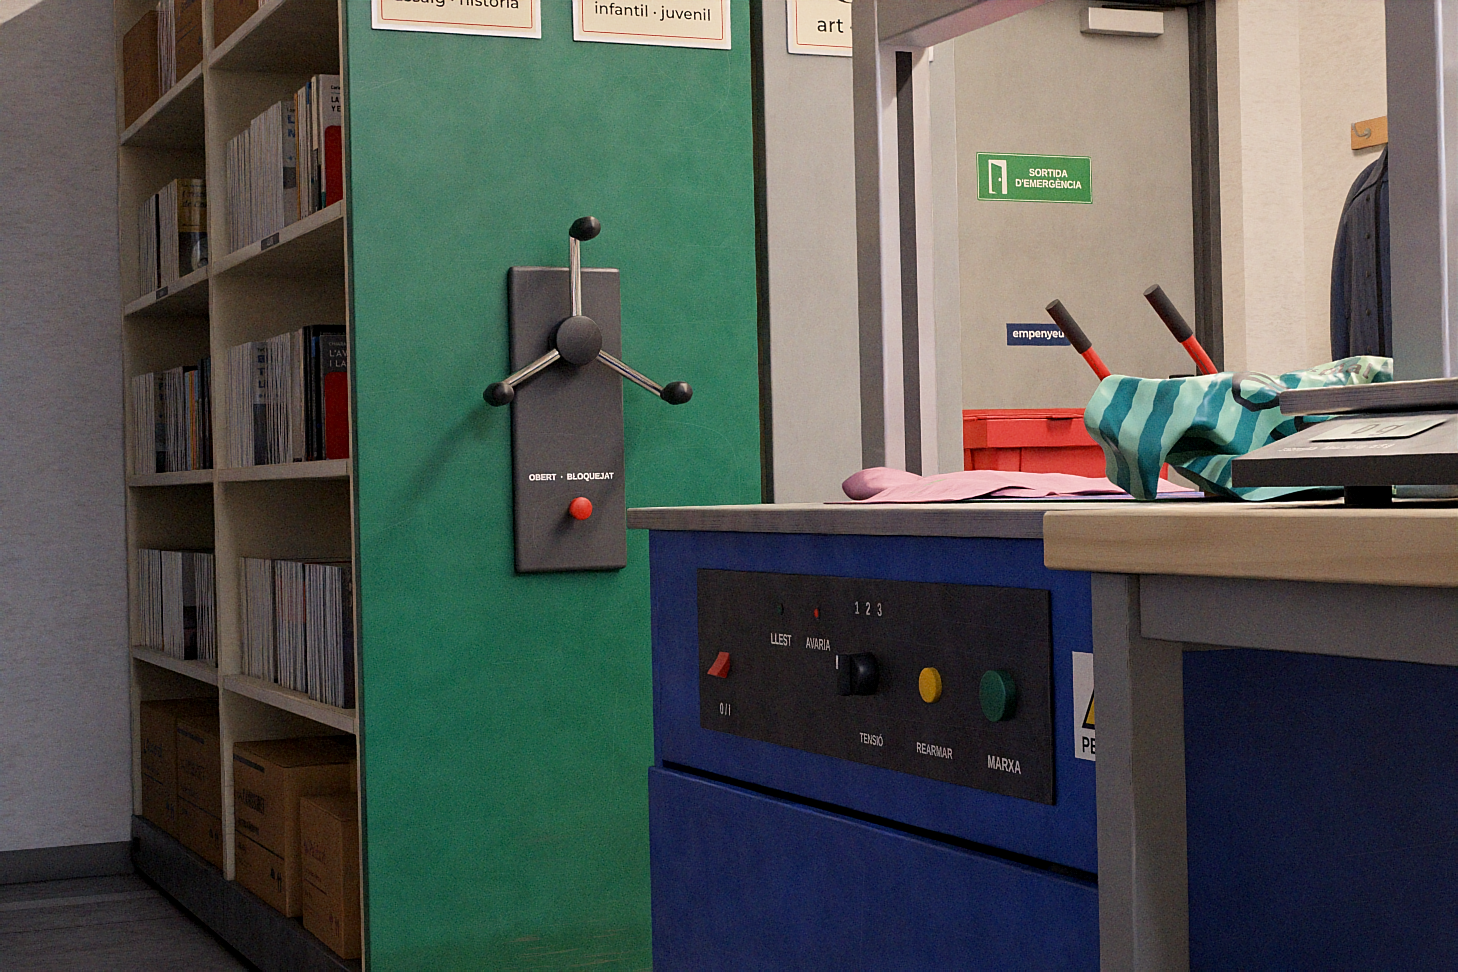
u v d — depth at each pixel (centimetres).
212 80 414.8
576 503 329.9
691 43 343.6
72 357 503.3
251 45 393.5
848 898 180.4
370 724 323.6
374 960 323.6
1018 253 619.2
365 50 324.0
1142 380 163.0
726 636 203.8
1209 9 636.1
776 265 349.4
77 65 504.1
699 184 344.4
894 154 226.2
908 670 173.0
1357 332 600.3
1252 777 146.3
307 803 363.7
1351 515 112.9
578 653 336.2
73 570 503.0
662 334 341.8
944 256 361.1
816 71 352.3
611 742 338.1
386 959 324.3
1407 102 155.7
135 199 504.0
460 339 329.3
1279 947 147.1
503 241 332.0
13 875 495.8
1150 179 636.3
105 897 474.1
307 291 421.4
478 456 330.3
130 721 507.7
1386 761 150.6
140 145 502.3
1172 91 639.4
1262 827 146.6
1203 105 637.5
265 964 385.2
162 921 447.8
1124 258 632.7
